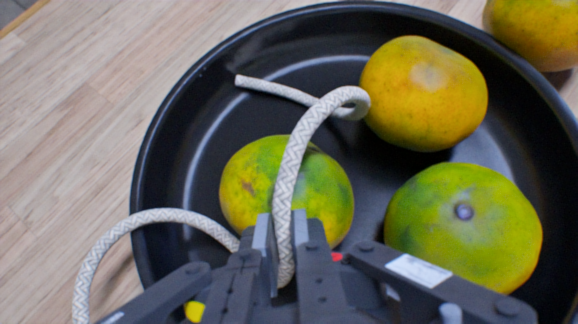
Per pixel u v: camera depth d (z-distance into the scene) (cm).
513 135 27.6
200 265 14.1
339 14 30.2
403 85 22.5
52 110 33.5
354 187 27.7
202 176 29.3
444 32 28.7
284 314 10.9
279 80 32.1
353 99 20.3
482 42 27.4
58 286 27.2
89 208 29.3
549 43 24.8
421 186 21.4
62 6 38.6
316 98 31.0
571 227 23.1
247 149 22.5
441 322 10.1
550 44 24.8
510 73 26.8
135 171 25.8
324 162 21.2
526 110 26.8
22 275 27.8
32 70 35.6
